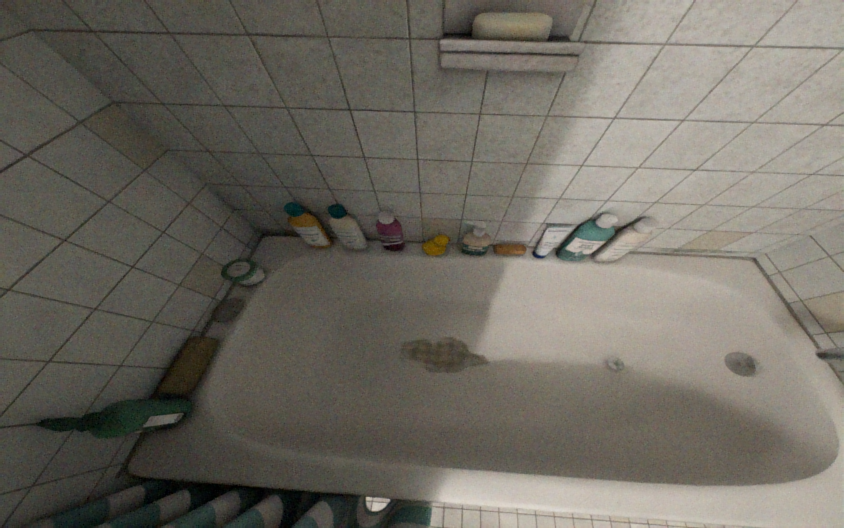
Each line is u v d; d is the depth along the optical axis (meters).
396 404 0.870
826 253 0.667
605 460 0.635
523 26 0.289
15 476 0.392
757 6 0.305
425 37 0.352
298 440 0.604
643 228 0.645
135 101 0.463
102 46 0.385
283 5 0.330
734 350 0.769
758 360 0.715
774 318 0.711
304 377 0.884
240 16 0.343
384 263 0.869
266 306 0.790
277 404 0.755
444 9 0.317
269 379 0.785
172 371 0.576
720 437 0.714
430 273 0.922
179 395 0.602
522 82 0.396
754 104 0.405
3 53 0.350
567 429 0.822
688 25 0.324
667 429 0.800
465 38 0.332
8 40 0.353
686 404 0.828
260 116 0.475
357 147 0.525
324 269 0.879
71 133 0.419
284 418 0.712
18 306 0.381
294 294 0.889
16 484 0.394
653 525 0.758
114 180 0.477
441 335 1.005
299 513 0.565
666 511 0.493
